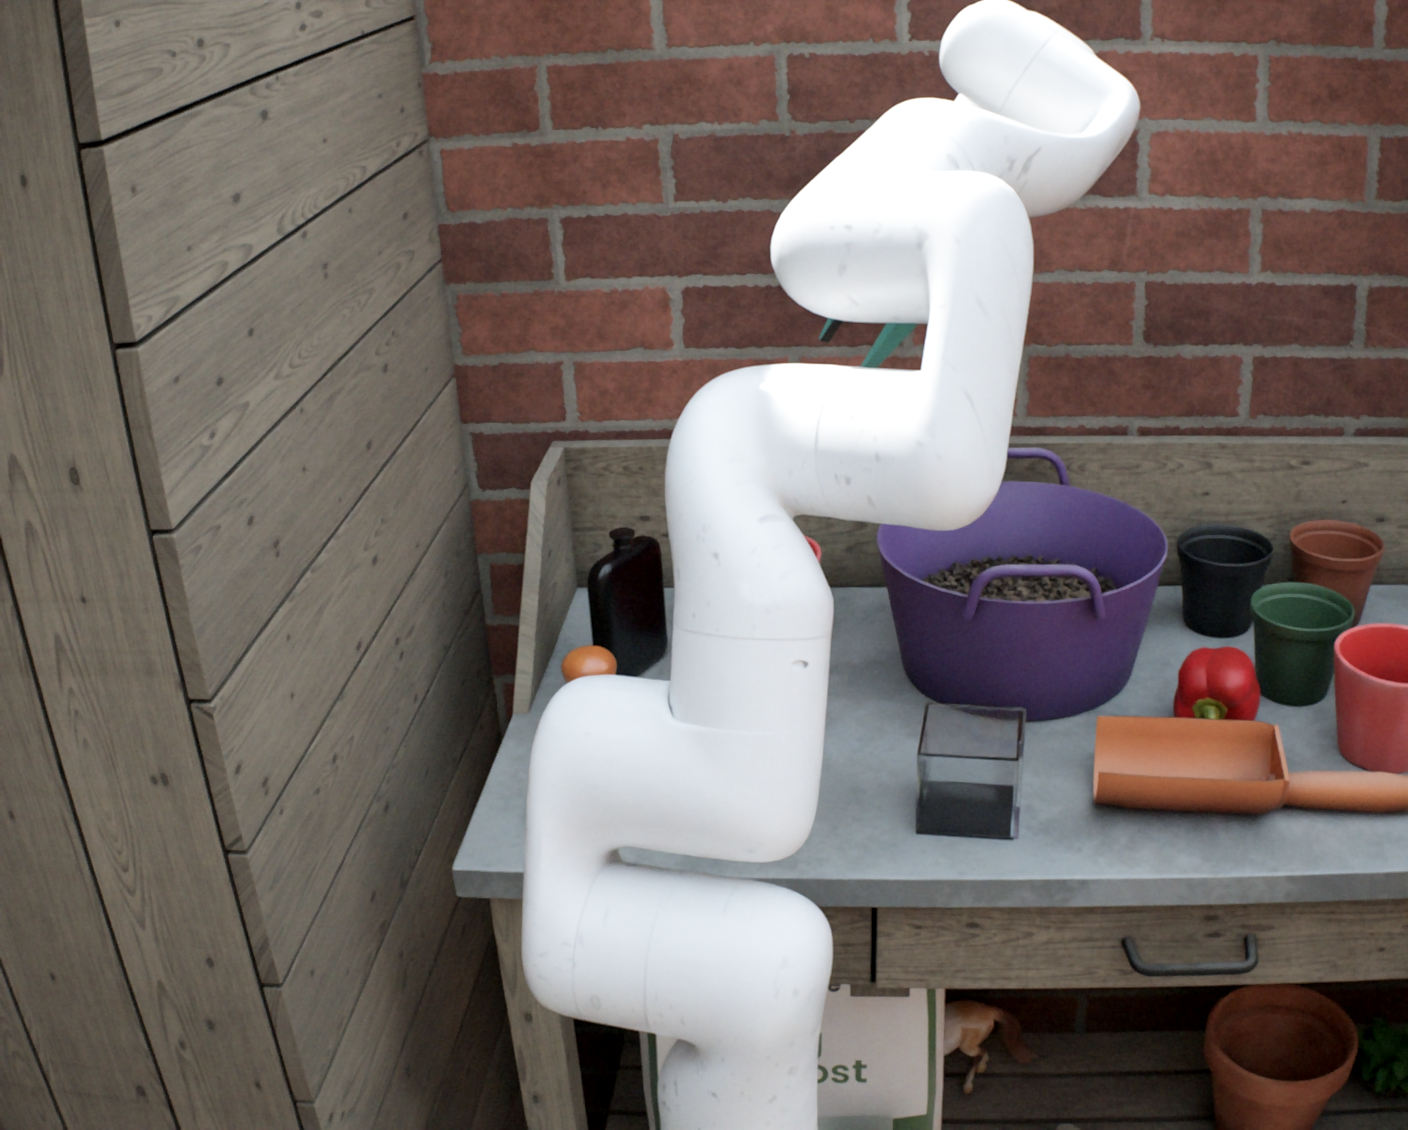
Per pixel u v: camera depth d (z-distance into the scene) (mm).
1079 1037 1808
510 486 1617
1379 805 1148
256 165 1041
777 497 846
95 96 808
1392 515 1482
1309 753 1250
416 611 1430
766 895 834
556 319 1531
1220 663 1256
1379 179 1369
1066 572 1233
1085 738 1300
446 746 1525
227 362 1002
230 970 1079
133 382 882
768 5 1373
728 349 1525
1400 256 1398
